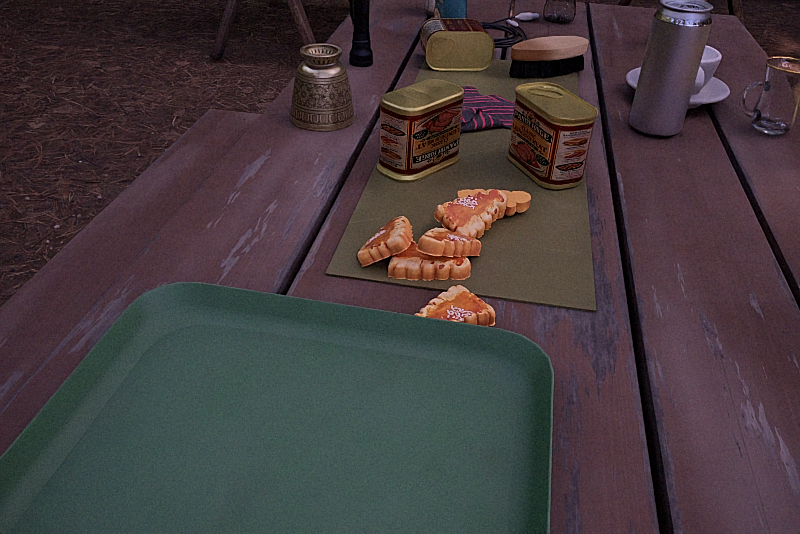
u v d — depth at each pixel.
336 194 0.772
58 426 0.457
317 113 0.862
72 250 1.204
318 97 0.854
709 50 0.988
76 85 2.950
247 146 0.831
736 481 0.455
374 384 0.512
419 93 0.757
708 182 0.801
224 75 3.116
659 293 0.622
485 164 0.811
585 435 0.483
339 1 4.198
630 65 1.127
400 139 0.742
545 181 0.762
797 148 0.888
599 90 1.069
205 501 0.425
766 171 0.831
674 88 0.855
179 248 0.650
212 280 0.611
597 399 0.511
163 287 0.560
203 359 0.527
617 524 0.425
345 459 0.455
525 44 1.048
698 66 0.852
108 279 1.140
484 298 0.606
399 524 0.417
